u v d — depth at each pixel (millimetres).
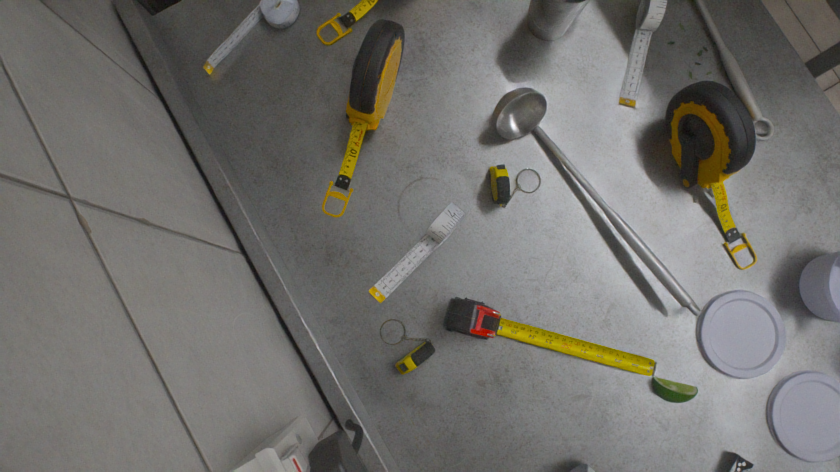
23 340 186
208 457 263
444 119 621
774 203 613
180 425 255
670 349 593
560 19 574
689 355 592
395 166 614
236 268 502
